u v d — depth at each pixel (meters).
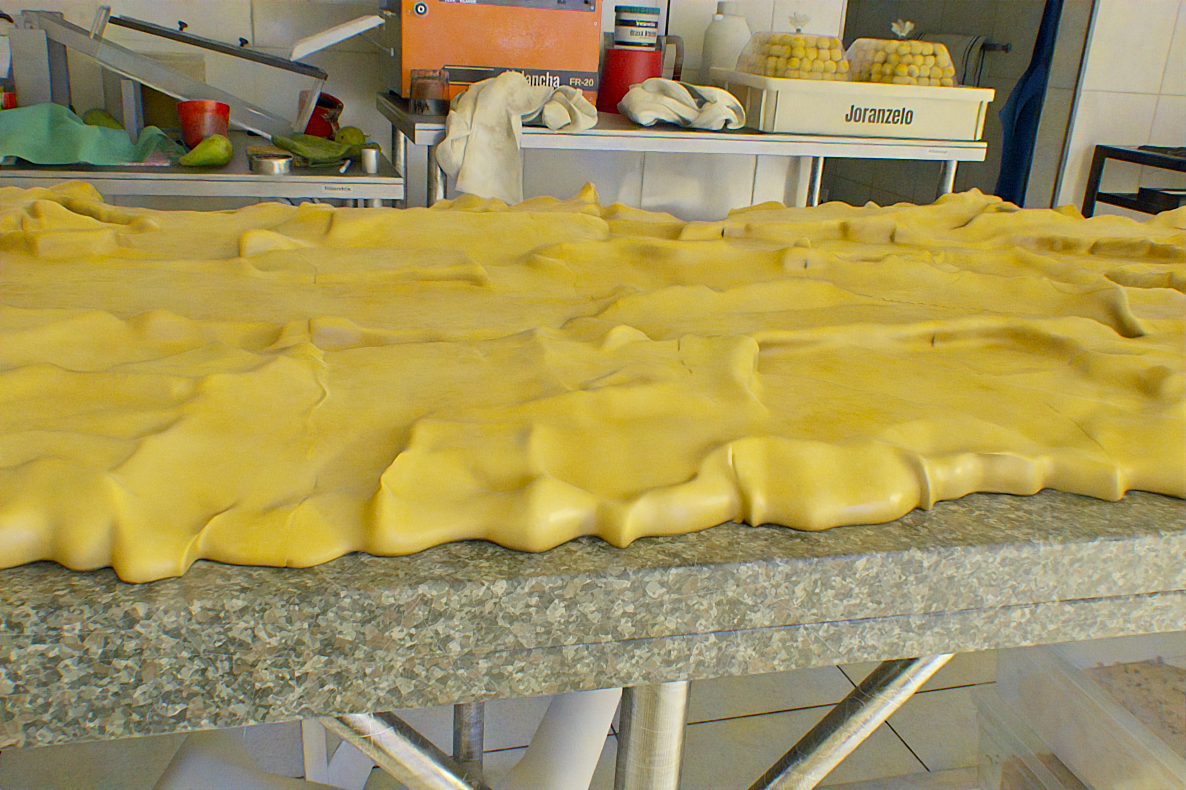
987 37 3.824
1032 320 0.776
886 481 0.519
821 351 0.712
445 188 2.044
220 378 0.556
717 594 0.471
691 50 2.773
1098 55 3.124
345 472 0.501
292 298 0.748
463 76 2.168
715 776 1.601
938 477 0.539
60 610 0.400
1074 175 3.244
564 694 0.875
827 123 2.214
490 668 0.454
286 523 0.450
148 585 0.420
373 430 0.539
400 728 0.549
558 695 0.873
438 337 0.691
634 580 0.457
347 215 0.930
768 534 0.497
